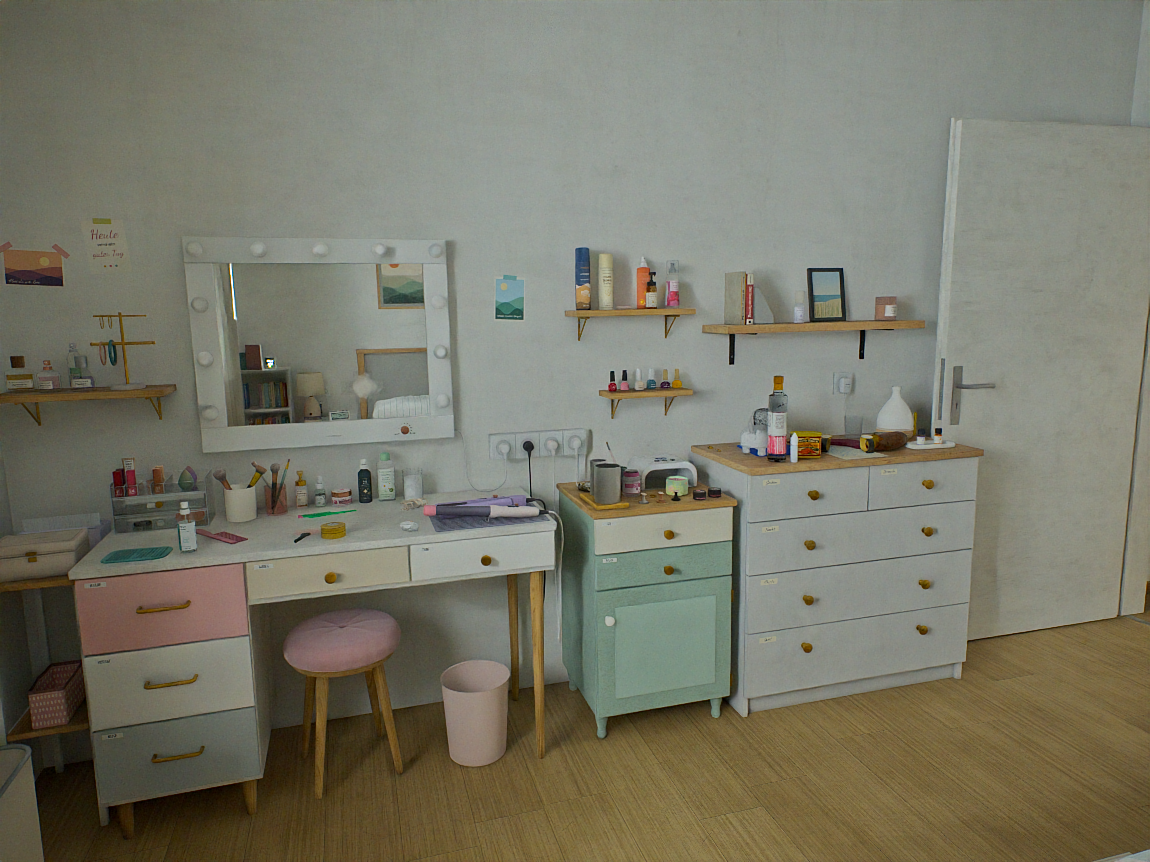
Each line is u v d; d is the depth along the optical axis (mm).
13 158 2149
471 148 2488
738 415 2910
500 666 2467
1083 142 2941
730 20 2672
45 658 2313
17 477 2264
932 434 2984
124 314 2279
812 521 2544
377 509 2403
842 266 2942
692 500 2448
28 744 2304
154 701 1988
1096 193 2994
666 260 2735
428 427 2537
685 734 2506
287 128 2328
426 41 2403
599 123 2595
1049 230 2958
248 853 2002
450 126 2460
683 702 2514
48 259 2204
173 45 2215
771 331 2672
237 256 2300
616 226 2664
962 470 2689
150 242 2270
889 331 3045
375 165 2413
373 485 2558
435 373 2517
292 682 2580
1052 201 2941
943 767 2318
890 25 2848
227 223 2320
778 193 2820
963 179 2815
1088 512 3230
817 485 2529
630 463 2708
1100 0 3091
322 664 2126
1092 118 3167
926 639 2755
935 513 2683
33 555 1995
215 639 2017
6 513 2245
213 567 1980
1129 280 3105
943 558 2722
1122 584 3385
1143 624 3310
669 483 2516
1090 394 3138
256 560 2001
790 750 2410
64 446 2286
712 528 2449
